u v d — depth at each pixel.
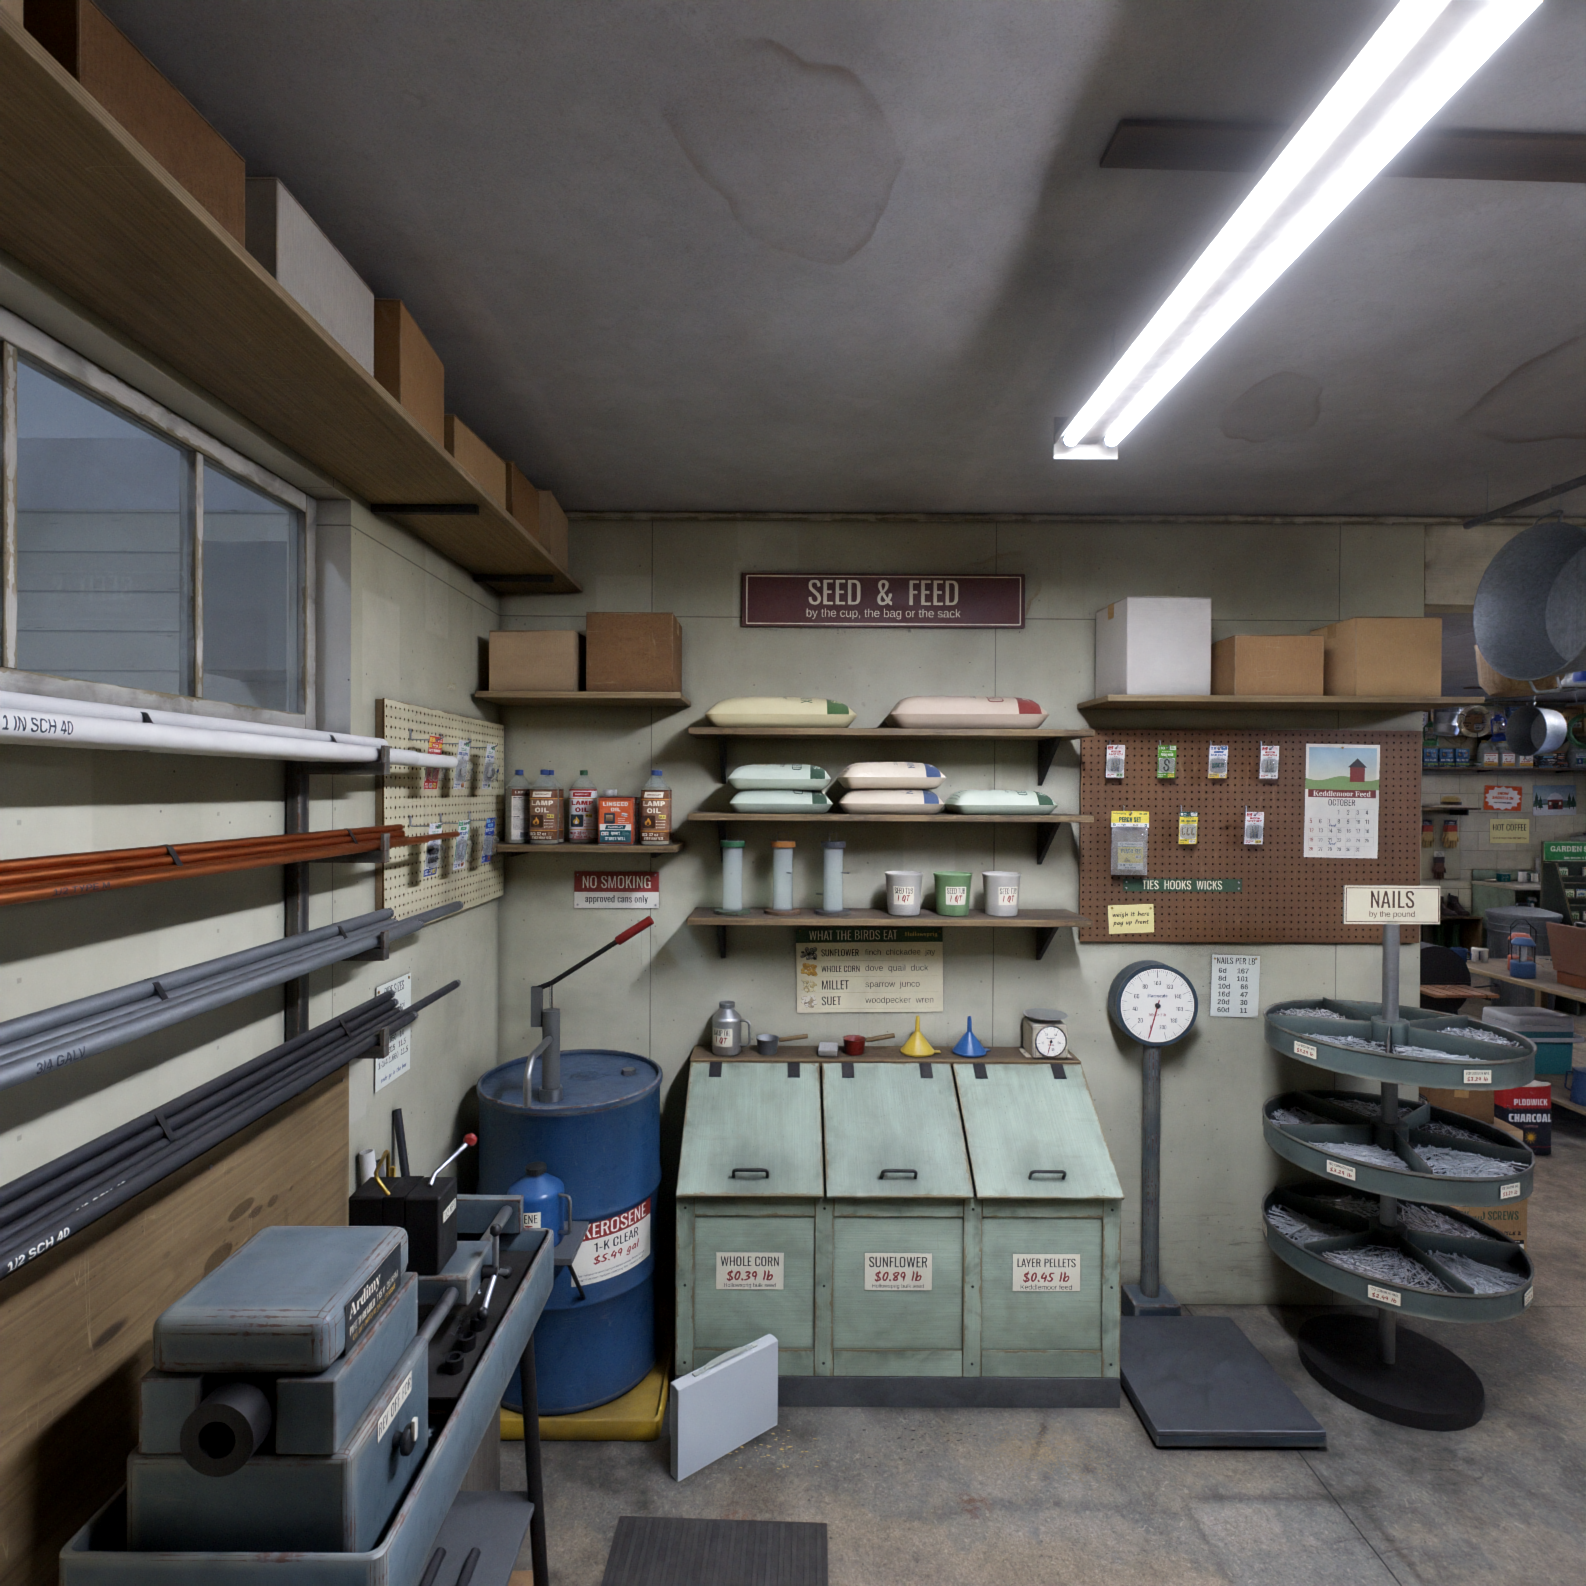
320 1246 1.330
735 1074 2.888
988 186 1.417
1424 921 2.729
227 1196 1.585
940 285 1.696
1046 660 3.101
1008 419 2.306
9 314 1.230
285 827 1.778
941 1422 2.528
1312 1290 3.117
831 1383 2.589
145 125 1.018
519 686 2.827
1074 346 1.925
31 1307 1.172
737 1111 2.775
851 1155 2.654
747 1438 2.447
